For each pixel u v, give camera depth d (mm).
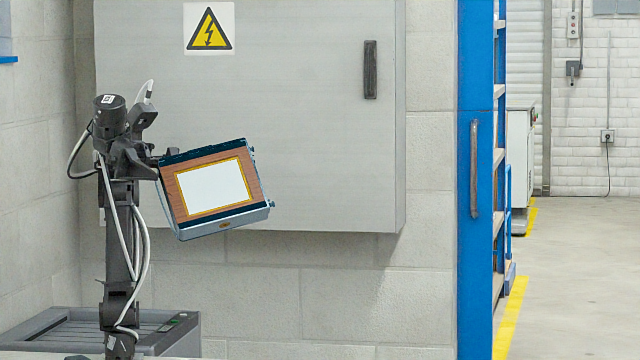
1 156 3334
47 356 3000
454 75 3632
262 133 3515
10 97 3378
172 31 3528
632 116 10970
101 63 3574
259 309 3770
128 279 2918
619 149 11017
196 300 3801
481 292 3767
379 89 3446
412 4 3595
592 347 6197
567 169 11110
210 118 3536
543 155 11057
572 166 11103
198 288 3796
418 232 3662
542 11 10961
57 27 3664
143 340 3179
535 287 7525
